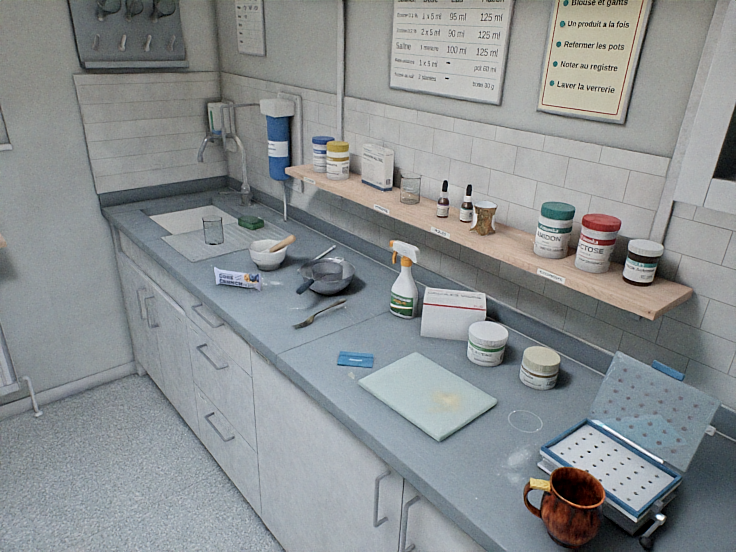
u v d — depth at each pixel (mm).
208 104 2543
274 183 2443
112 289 2619
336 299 1714
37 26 2091
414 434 1165
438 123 1610
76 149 2314
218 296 1708
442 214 1523
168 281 2117
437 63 1559
